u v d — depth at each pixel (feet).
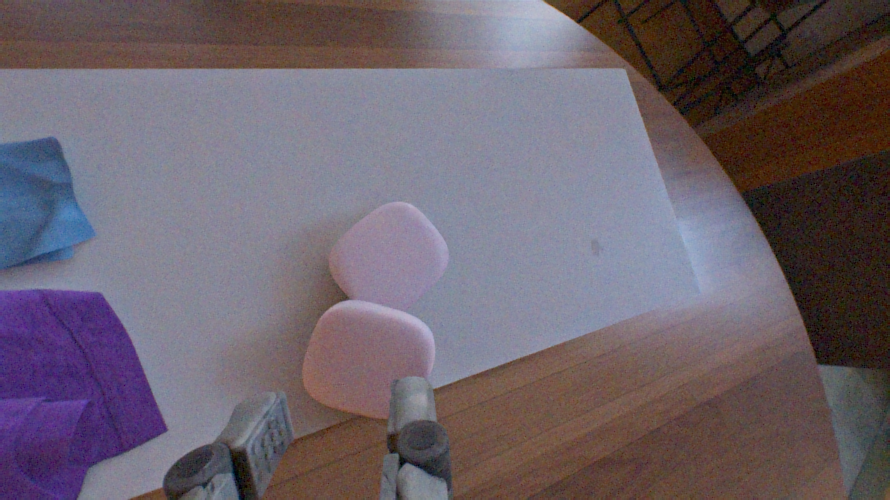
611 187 1.323
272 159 0.941
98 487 0.698
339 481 0.839
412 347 0.805
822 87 2.570
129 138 0.842
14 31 0.816
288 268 0.897
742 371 1.351
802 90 2.718
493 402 1.004
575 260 1.197
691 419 1.222
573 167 1.282
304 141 0.979
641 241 1.315
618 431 1.117
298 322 0.878
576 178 1.276
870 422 5.420
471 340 1.016
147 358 0.766
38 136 0.785
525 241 1.148
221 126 0.916
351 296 0.860
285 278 0.890
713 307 1.373
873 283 1.826
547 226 1.189
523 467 0.992
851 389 5.438
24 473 0.655
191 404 0.774
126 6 0.906
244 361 0.823
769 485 1.275
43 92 0.806
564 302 1.147
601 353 1.158
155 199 0.833
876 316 1.832
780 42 5.176
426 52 1.182
